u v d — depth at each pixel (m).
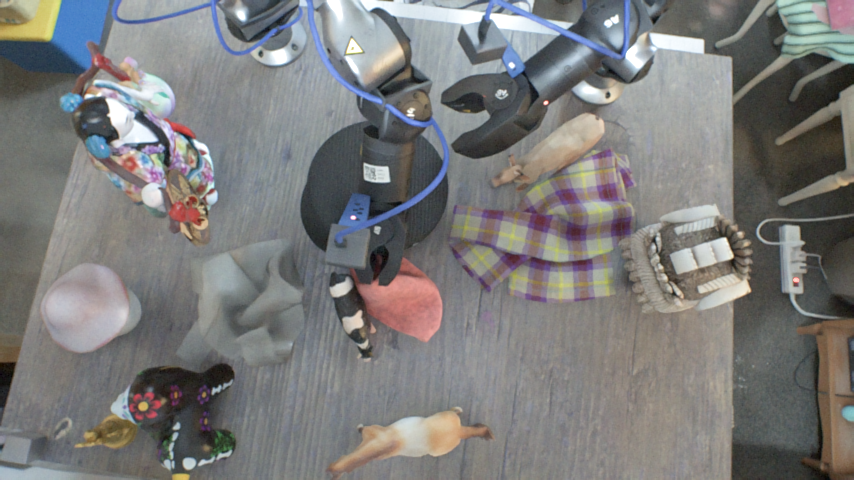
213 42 0.908
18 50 1.568
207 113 0.879
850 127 1.324
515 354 0.796
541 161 0.742
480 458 0.764
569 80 0.627
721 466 0.761
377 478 0.757
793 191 1.640
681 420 0.775
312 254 0.828
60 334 0.693
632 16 0.571
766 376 1.517
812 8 1.282
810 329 1.480
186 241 0.832
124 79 0.715
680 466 0.761
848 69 1.734
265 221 0.839
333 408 0.778
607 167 0.838
